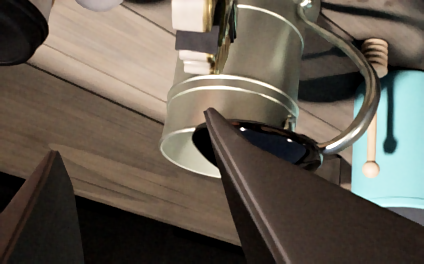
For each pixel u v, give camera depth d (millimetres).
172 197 592
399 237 69
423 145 395
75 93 539
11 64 281
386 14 368
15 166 481
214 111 126
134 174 565
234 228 644
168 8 397
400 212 451
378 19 375
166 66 481
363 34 394
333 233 73
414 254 65
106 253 631
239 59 311
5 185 569
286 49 328
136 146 574
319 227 75
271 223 78
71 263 116
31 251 97
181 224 594
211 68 186
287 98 317
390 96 418
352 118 528
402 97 414
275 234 75
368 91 281
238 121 263
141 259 661
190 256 713
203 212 617
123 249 647
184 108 309
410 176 386
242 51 313
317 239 72
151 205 570
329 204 79
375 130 373
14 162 481
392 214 73
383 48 394
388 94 420
